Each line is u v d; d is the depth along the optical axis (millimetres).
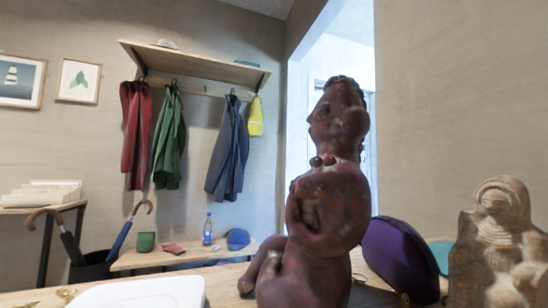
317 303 161
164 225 1320
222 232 1440
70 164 1182
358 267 283
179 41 1454
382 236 250
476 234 155
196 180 1411
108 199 1230
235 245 1256
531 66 349
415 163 542
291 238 179
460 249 158
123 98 1204
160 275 246
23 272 1076
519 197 135
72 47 1235
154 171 1158
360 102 204
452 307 154
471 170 422
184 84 1423
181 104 1300
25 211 905
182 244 1295
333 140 201
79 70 1230
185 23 1480
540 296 122
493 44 400
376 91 691
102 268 1025
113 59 1304
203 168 1434
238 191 1331
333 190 175
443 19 494
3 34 1132
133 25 1361
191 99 1448
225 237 1444
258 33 1677
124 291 179
